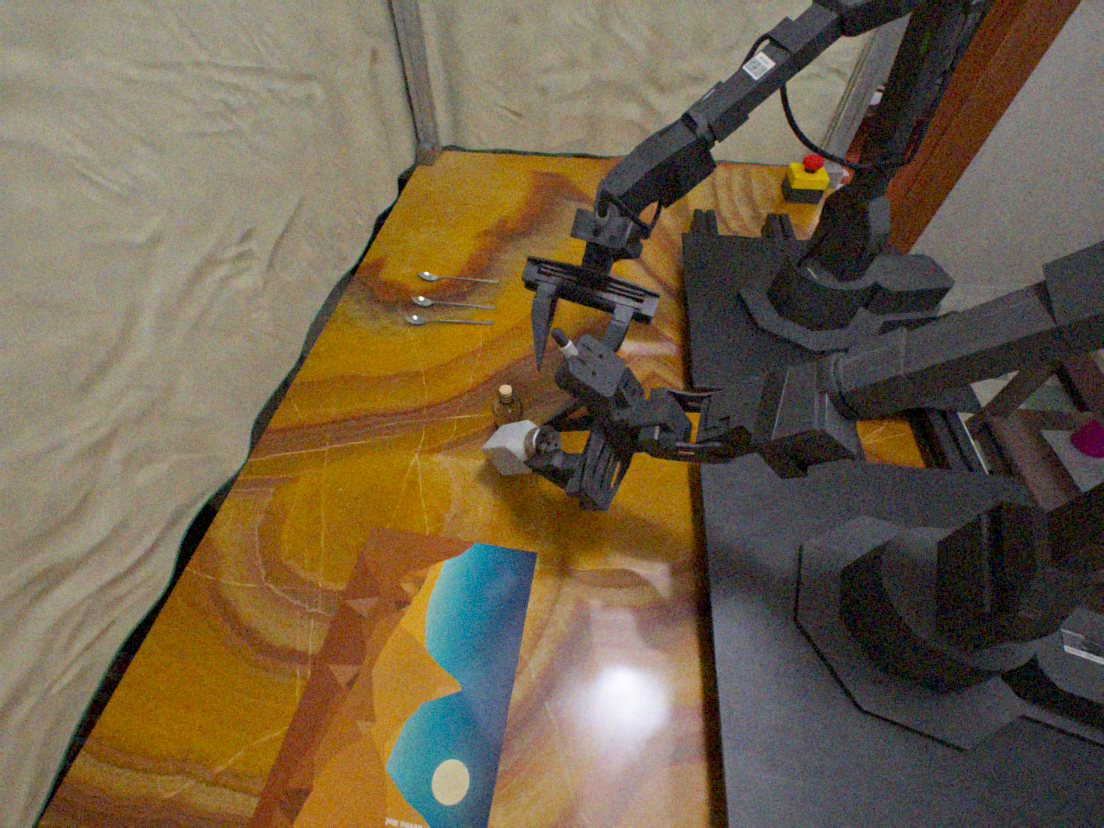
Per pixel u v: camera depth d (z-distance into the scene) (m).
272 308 0.701
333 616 0.540
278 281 0.720
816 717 0.439
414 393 0.733
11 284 0.389
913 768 0.417
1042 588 0.330
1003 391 1.123
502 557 0.579
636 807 0.439
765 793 0.407
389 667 0.509
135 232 0.487
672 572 0.567
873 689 0.444
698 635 0.525
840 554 0.521
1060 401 1.760
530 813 0.437
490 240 0.971
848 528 0.539
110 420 0.487
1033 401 1.761
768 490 0.578
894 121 0.539
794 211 1.025
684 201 1.052
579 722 0.478
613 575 0.565
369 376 0.754
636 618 0.536
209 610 0.545
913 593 0.424
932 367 0.270
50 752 0.450
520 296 0.866
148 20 0.479
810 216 1.013
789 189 1.029
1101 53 1.294
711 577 0.516
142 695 0.495
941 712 0.433
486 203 1.054
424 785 0.449
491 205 1.049
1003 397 1.122
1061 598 0.328
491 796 0.444
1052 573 0.327
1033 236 1.689
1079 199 1.577
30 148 0.390
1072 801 0.402
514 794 0.445
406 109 1.089
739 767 0.418
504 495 0.629
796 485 0.582
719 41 0.973
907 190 1.633
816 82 1.005
